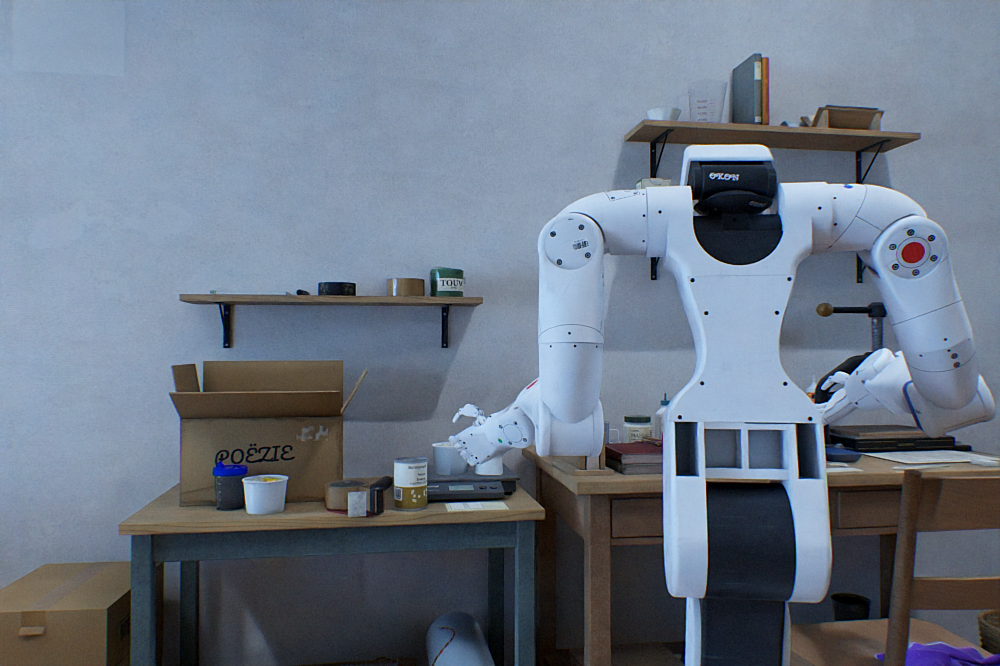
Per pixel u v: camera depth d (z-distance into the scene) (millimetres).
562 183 2285
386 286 2197
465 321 2232
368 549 1696
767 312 1044
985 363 2503
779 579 981
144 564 1611
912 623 1697
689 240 1071
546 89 2282
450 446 1980
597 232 1091
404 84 2215
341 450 1900
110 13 2090
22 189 2047
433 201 2223
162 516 1658
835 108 2251
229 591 2115
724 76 2374
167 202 2105
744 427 1028
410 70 2218
